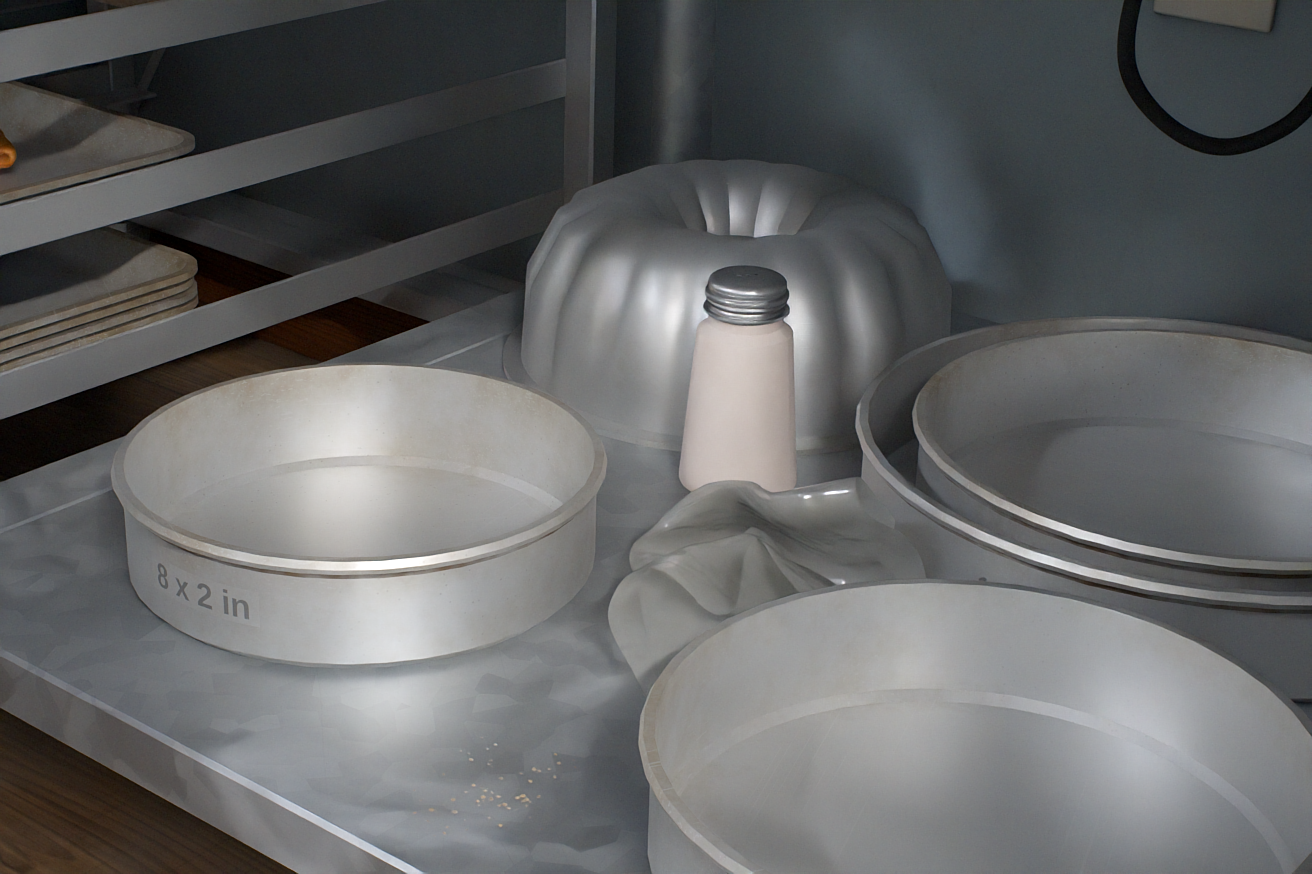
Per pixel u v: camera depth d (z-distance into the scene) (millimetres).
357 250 1592
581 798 805
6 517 1005
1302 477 1077
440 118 1340
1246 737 806
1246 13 1184
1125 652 844
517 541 886
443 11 1567
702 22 1316
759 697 849
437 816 791
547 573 914
